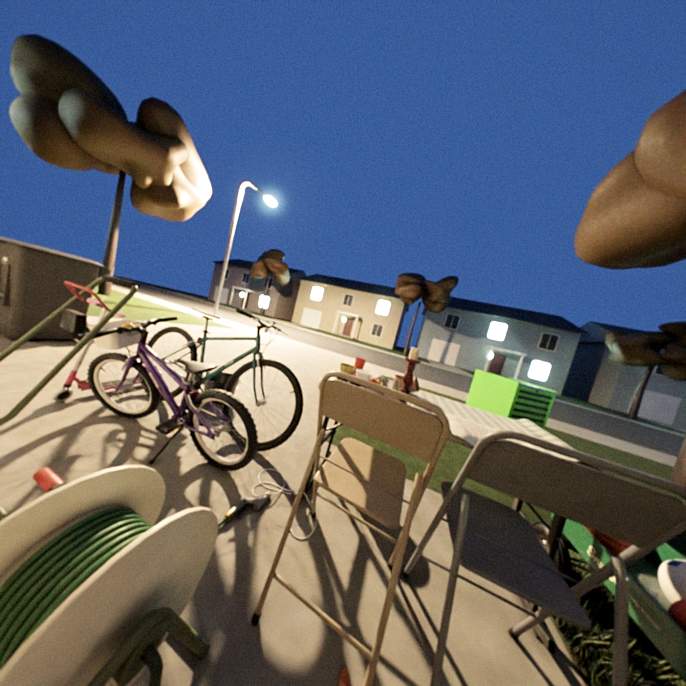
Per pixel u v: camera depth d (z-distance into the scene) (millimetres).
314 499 1041
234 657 610
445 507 706
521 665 747
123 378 1338
